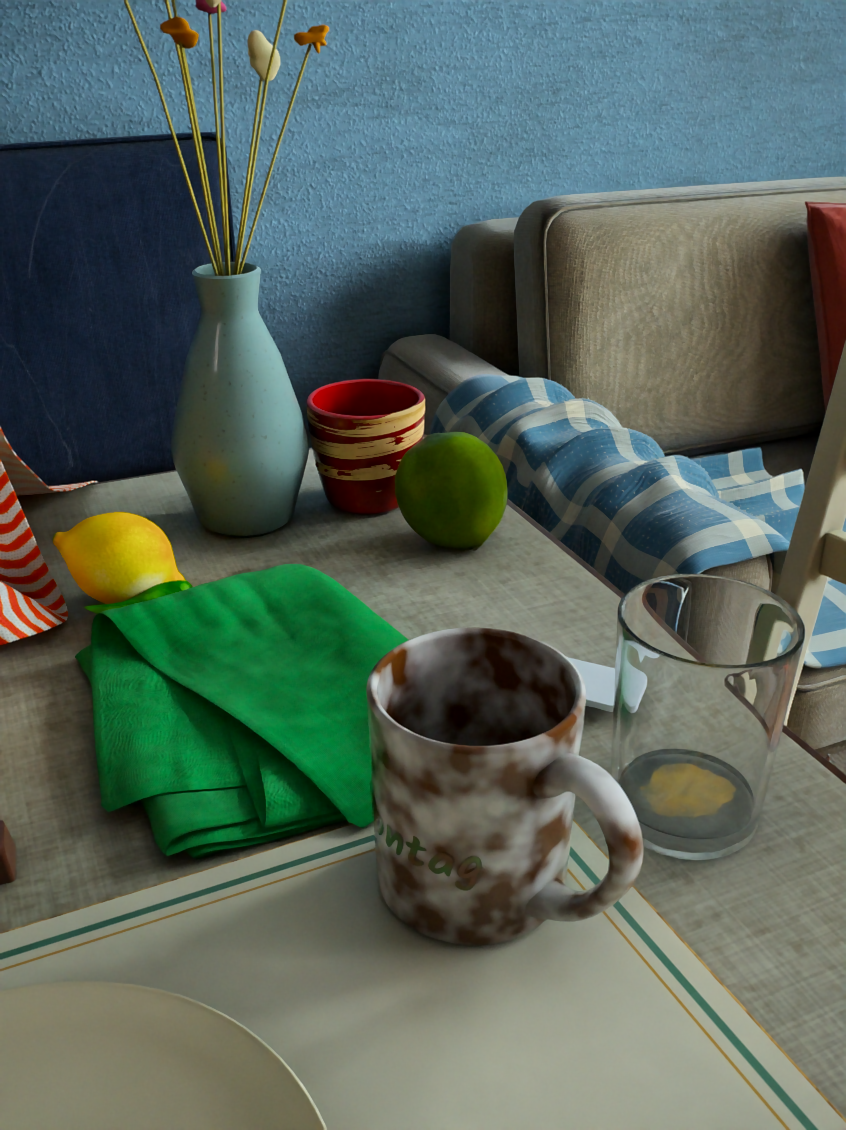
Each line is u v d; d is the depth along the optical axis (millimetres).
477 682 440
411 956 407
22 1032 359
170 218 1379
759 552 1045
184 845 453
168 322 1420
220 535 730
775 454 1687
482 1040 373
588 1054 368
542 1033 376
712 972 400
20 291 1336
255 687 541
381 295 1671
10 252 1316
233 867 448
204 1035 355
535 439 1260
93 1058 355
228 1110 337
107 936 415
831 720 1179
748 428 1651
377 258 1642
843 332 1529
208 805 471
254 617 595
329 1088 357
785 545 1055
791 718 1164
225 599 601
